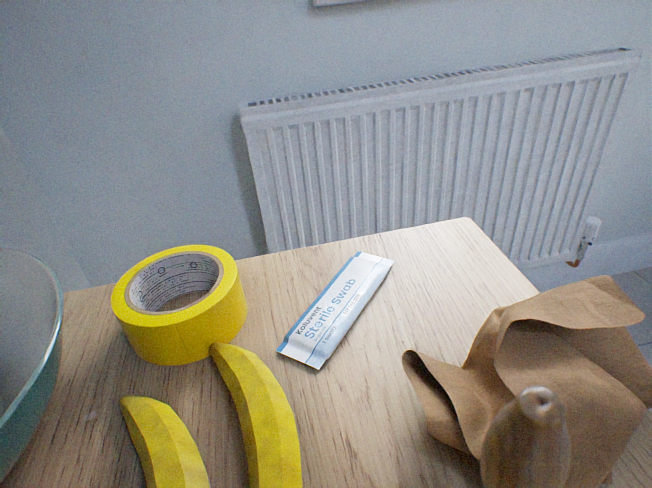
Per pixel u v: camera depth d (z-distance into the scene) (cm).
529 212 113.1
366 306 38.2
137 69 82.1
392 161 95.6
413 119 91.5
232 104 89.4
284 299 39.9
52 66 79.0
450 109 91.2
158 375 33.9
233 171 98.1
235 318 36.1
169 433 26.2
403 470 26.2
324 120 87.2
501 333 23.9
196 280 41.1
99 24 76.8
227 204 102.6
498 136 97.6
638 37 99.0
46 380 25.1
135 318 32.6
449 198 105.6
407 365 28.2
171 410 28.8
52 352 25.2
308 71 88.7
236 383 29.4
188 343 33.4
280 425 26.0
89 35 77.4
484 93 90.6
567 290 26.8
